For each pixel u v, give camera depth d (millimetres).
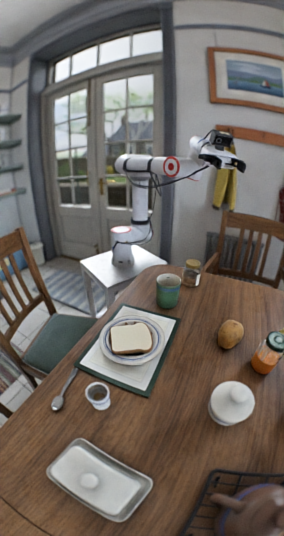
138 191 1066
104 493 170
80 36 970
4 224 2313
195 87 1012
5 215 2290
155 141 1525
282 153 1002
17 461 223
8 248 796
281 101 787
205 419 344
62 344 868
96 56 1221
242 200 1311
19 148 1948
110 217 2110
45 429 310
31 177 2056
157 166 720
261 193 1218
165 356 503
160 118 1397
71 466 209
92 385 376
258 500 102
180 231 1655
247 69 754
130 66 1168
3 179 2084
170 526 130
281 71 635
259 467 213
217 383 424
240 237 1134
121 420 352
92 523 131
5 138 1716
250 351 498
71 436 307
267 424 301
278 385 385
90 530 114
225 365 468
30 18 526
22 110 1647
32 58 1174
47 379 428
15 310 823
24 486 174
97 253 2419
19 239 844
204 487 197
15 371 1136
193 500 180
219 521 99
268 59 620
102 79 1345
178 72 983
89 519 140
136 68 1188
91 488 176
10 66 1262
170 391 416
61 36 963
